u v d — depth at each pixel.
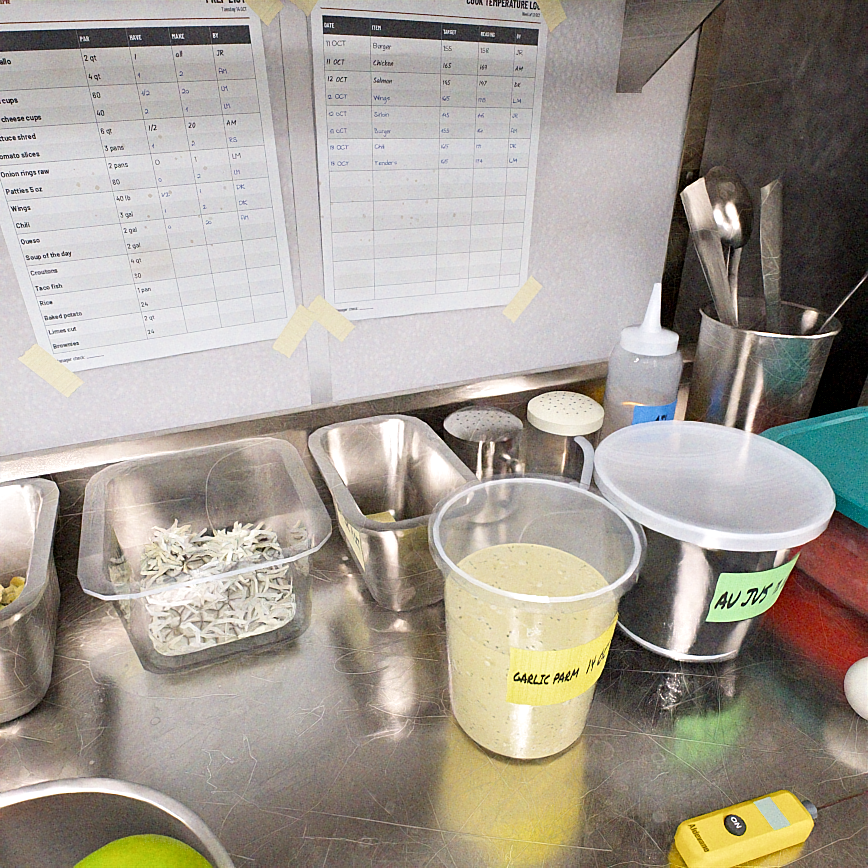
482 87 0.578
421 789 0.379
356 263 0.604
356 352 0.647
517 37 0.570
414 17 0.532
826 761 0.393
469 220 0.628
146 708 0.429
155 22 0.468
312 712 0.428
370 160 0.568
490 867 0.340
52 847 0.317
